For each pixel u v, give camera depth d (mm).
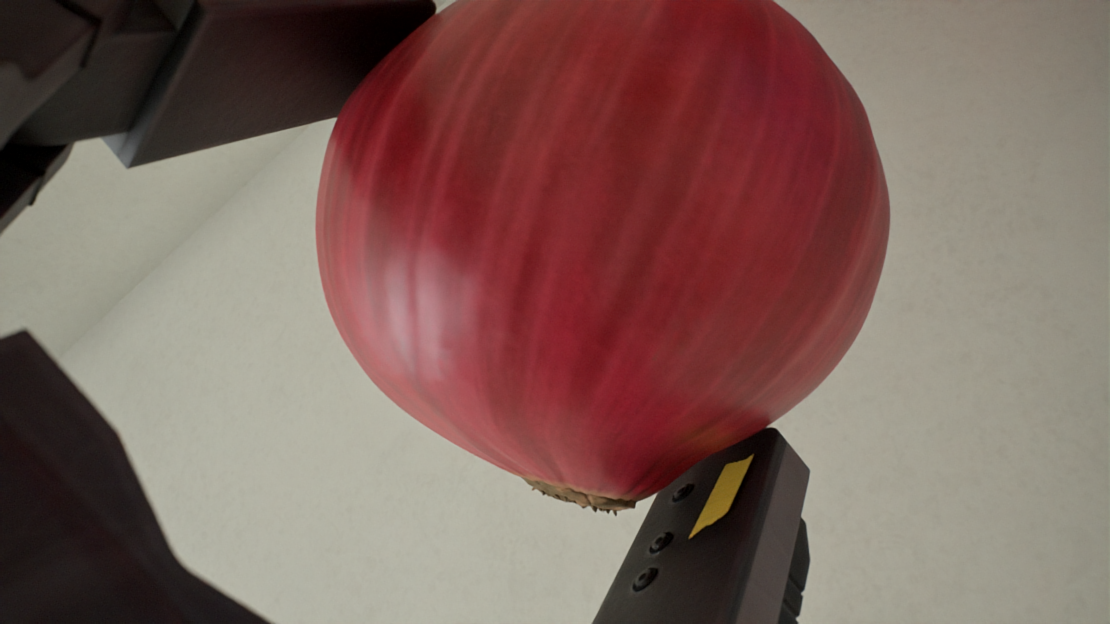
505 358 71
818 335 77
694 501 93
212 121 76
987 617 224
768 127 68
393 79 75
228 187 434
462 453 318
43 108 60
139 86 65
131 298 448
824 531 251
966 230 265
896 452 250
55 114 61
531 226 66
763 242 68
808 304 74
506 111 67
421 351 74
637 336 68
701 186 65
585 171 65
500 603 289
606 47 67
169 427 397
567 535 287
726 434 84
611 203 65
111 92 63
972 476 239
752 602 70
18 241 390
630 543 276
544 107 66
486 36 71
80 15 50
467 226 67
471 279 68
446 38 74
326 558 328
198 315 418
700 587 73
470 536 304
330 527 333
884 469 250
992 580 227
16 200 60
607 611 83
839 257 75
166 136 72
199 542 362
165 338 423
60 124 62
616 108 65
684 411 75
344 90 93
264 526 349
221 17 62
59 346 452
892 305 267
